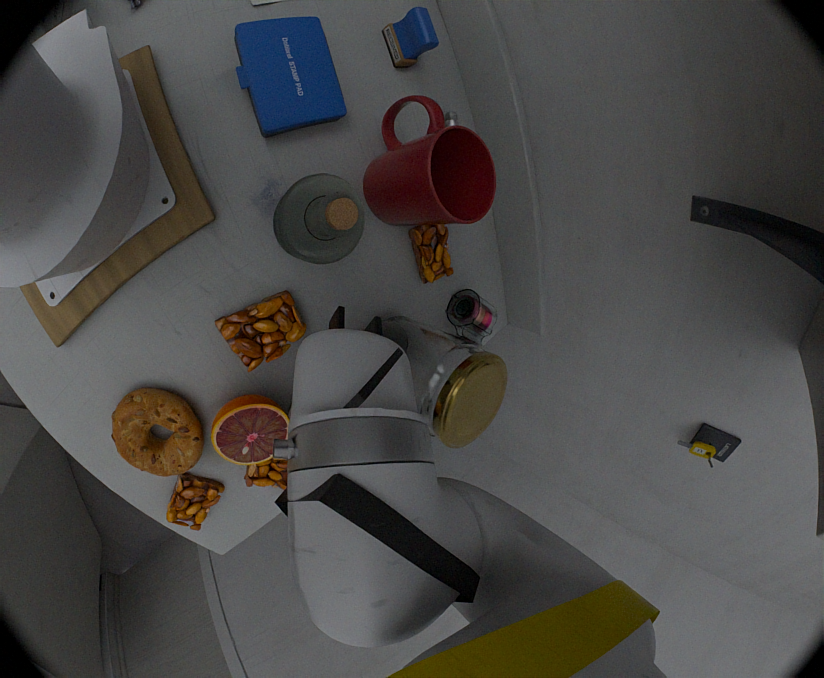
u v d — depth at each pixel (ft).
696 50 0.218
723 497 0.828
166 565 2.339
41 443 1.016
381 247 0.876
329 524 0.280
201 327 0.587
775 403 0.502
